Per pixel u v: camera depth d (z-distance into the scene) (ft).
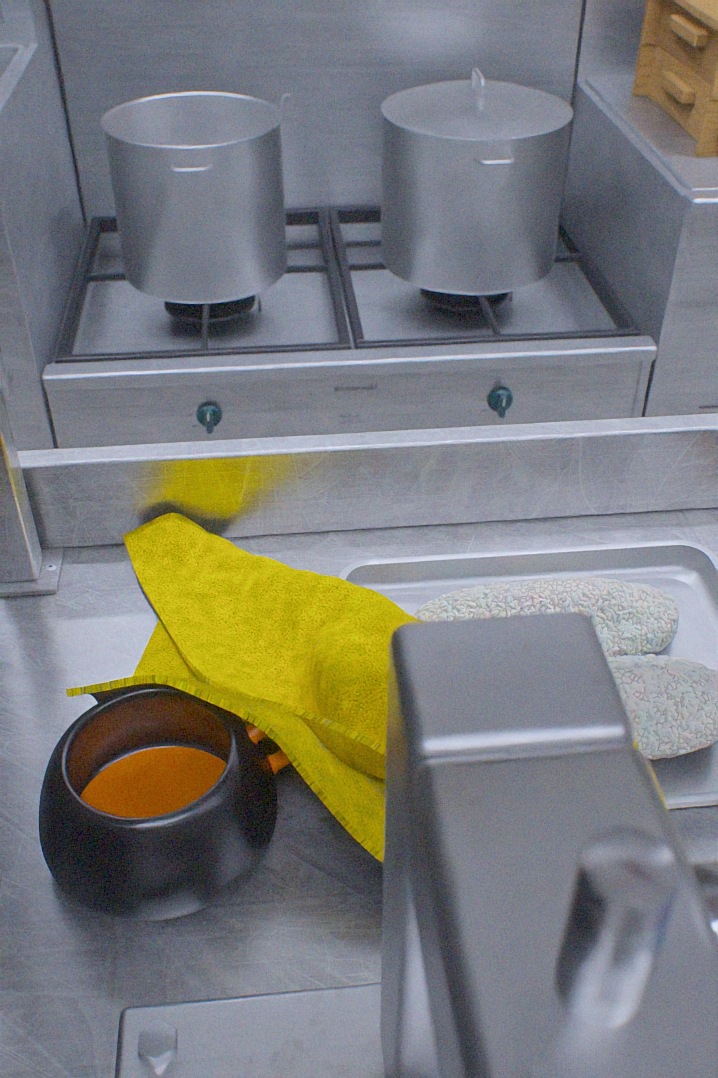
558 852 0.778
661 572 2.289
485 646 0.949
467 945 0.721
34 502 2.278
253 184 6.333
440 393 6.381
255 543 2.381
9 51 6.587
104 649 2.113
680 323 6.279
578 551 2.258
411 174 6.430
